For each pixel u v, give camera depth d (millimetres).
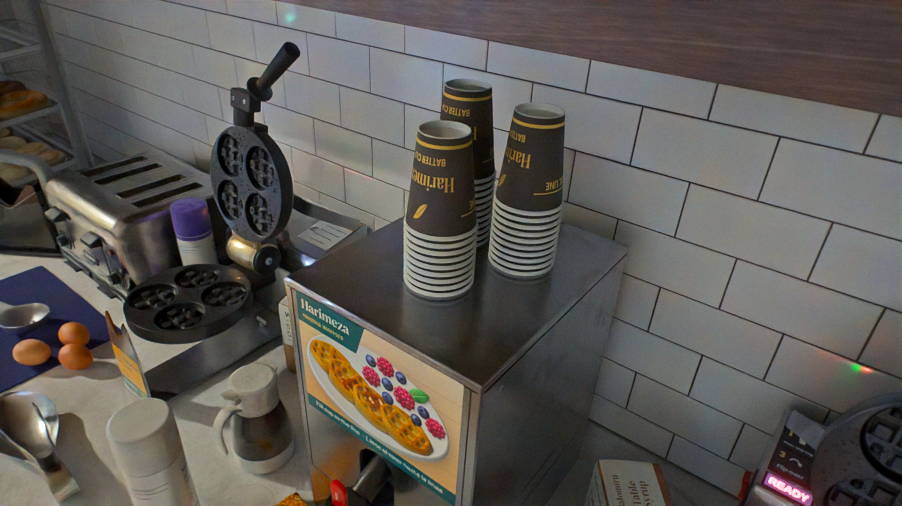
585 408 777
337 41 962
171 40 1276
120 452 583
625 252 662
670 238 734
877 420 497
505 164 565
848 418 503
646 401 859
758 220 660
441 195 512
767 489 616
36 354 974
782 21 240
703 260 719
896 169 562
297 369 645
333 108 1033
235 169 973
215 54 1194
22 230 1282
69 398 937
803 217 630
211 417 916
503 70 788
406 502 609
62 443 860
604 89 711
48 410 894
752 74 254
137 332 879
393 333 511
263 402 777
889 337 624
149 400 624
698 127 660
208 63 1222
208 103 1284
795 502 603
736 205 668
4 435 819
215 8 1132
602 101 719
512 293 573
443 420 507
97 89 1611
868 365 648
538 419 615
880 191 577
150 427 592
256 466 814
